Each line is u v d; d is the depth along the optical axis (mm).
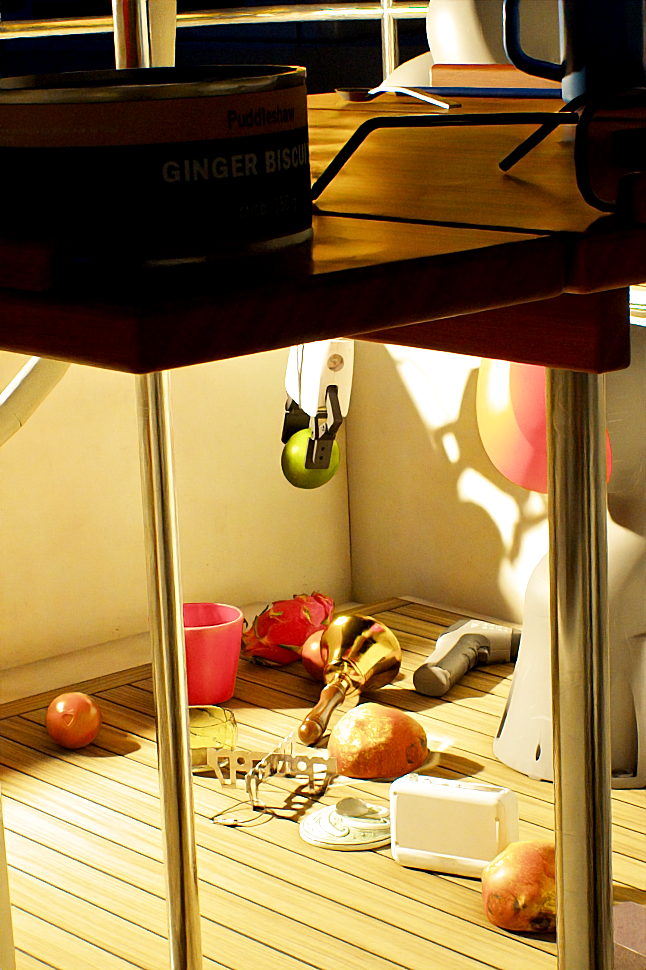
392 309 774
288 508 3069
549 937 1991
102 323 717
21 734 2569
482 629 2745
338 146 1230
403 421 3025
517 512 2896
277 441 3040
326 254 802
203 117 784
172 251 791
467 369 2918
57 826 2293
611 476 2311
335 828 2216
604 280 833
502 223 866
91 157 782
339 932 2019
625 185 844
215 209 793
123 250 788
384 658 2621
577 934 1004
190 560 2973
